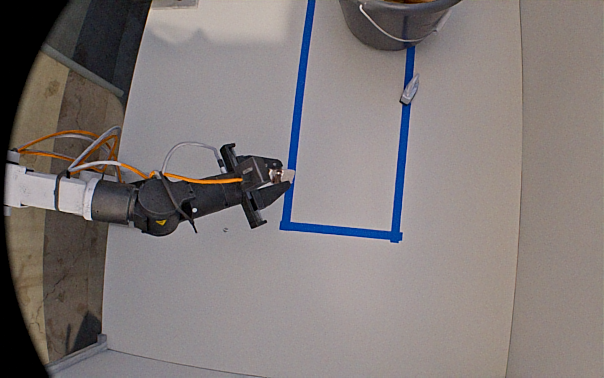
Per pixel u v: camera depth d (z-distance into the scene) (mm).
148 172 744
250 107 757
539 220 655
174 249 730
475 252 734
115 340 712
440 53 769
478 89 763
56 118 1182
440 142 752
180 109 756
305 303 723
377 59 767
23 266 1028
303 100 758
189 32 771
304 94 759
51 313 1179
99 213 368
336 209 739
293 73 763
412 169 747
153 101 757
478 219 739
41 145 1114
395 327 720
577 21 540
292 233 735
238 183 472
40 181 336
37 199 334
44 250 1158
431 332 719
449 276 729
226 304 722
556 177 605
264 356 713
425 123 756
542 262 628
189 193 427
